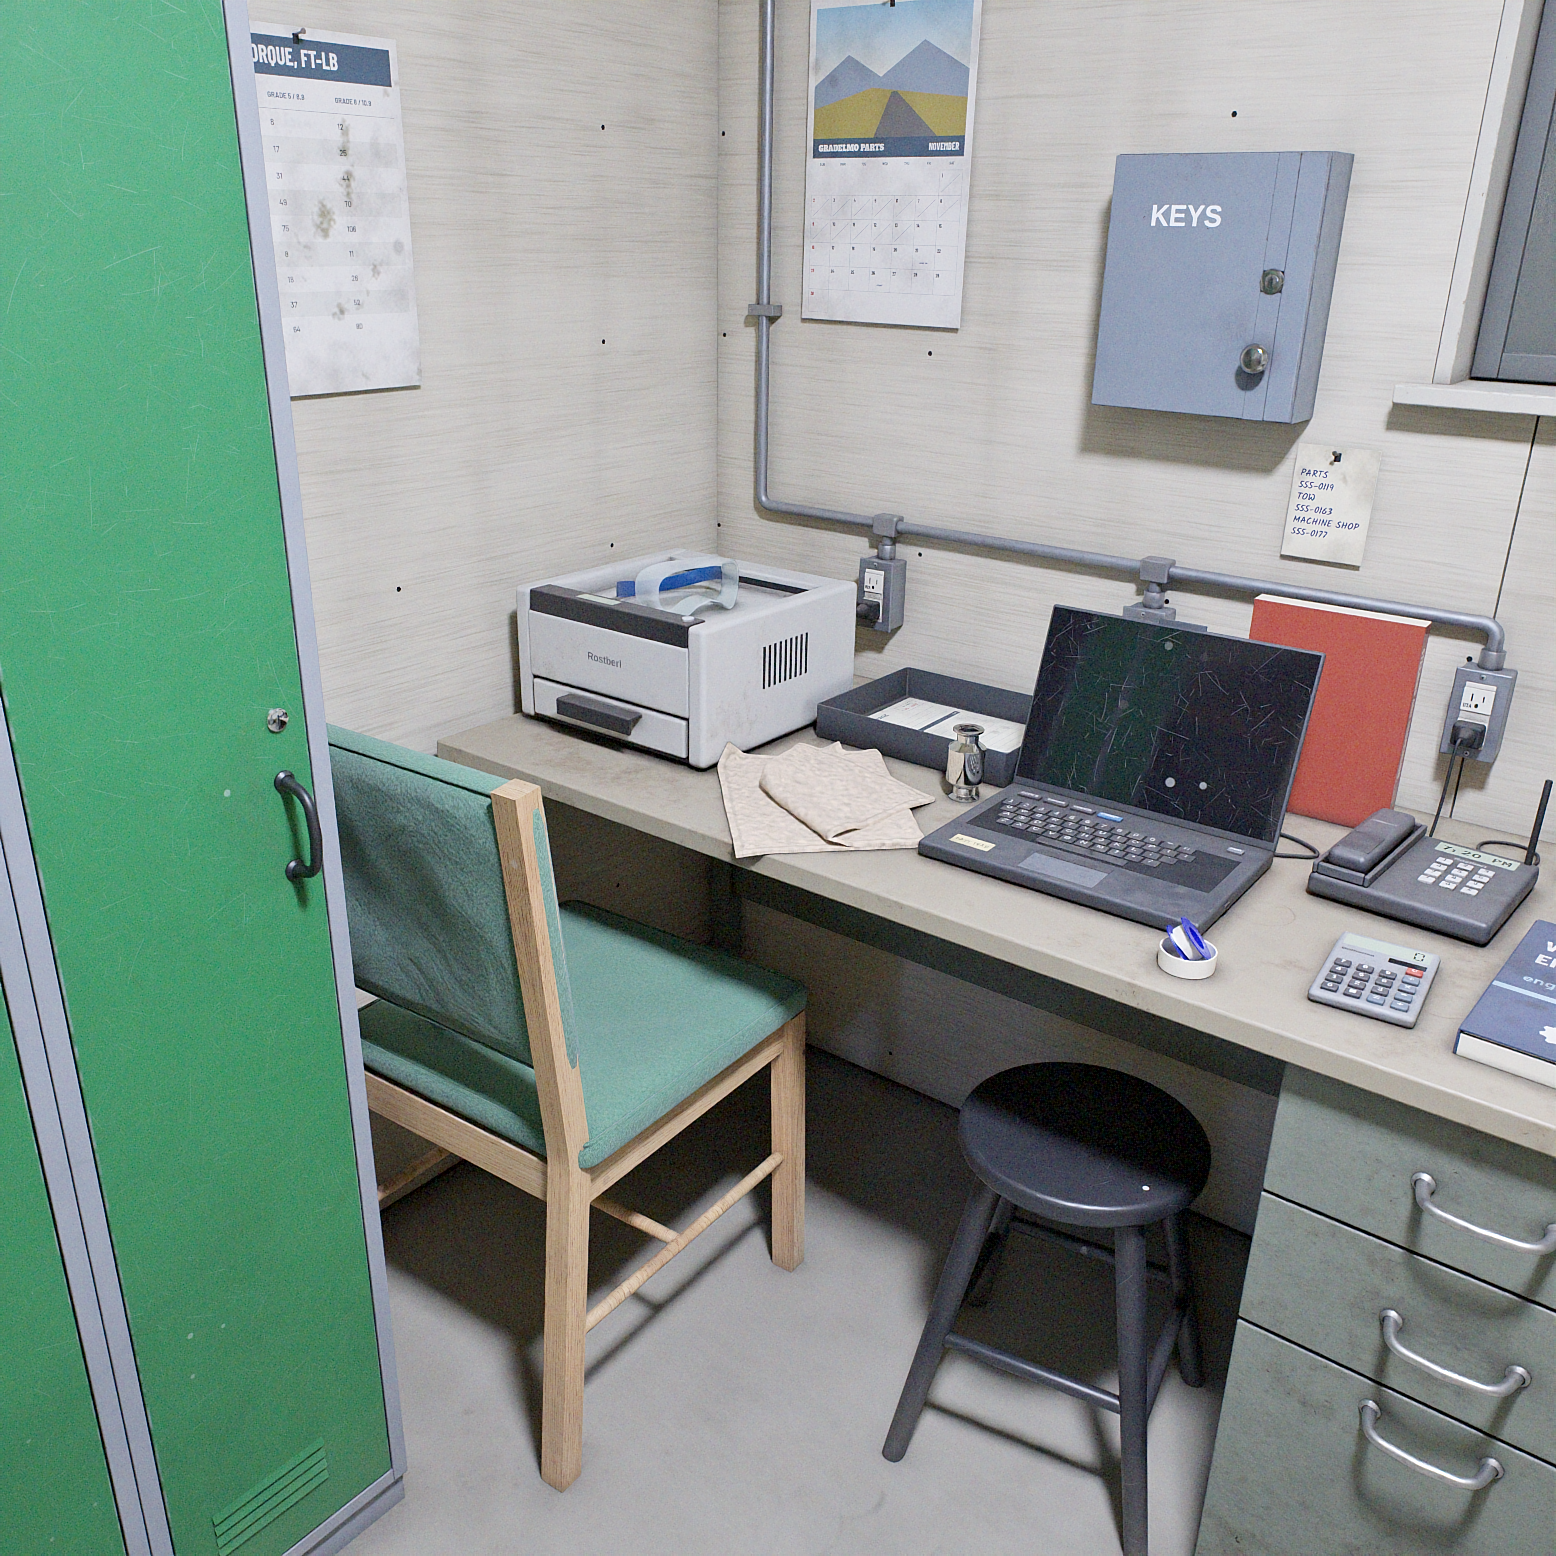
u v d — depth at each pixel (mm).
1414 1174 1257
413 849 1460
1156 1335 1939
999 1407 1815
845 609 2016
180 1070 1261
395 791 1439
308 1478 1516
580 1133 1541
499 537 1997
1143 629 1690
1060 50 1787
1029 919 1477
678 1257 2068
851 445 2158
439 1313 1953
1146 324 1731
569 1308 1602
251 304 1135
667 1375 1856
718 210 2185
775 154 2092
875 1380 1854
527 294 1929
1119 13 1729
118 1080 1214
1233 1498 1492
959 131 1893
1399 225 1605
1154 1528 1650
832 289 2087
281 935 1313
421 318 1802
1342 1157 1298
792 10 2006
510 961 1449
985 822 1663
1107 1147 1607
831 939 2486
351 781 1477
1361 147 1607
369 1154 1473
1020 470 1992
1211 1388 1852
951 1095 2416
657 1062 1685
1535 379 1635
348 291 1698
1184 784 1659
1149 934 1451
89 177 1013
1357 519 1719
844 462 2175
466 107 1777
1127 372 1764
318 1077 1392
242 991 1294
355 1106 1441
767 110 2053
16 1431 1219
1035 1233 1858
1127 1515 1594
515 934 1418
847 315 2083
